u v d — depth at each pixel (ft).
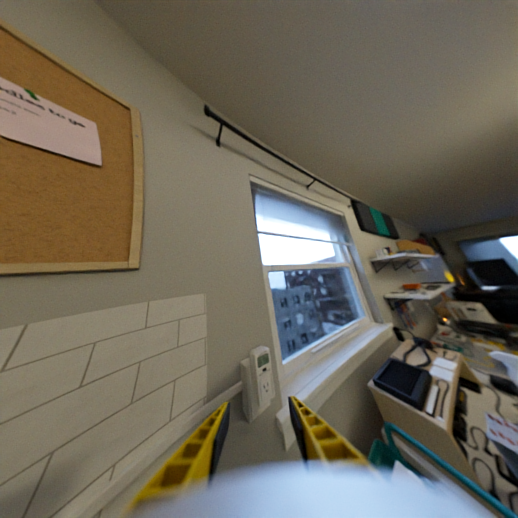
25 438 0.971
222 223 1.963
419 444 1.795
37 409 0.992
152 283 1.349
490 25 2.651
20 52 1.431
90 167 1.364
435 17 2.385
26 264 1.047
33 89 1.381
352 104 2.860
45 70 1.463
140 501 0.176
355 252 4.429
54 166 1.267
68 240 1.163
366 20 2.195
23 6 1.586
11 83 1.335
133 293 1.264
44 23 1.618
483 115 3.866
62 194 1.230
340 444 0.208
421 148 4.227
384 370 2.478
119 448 1.085
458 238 14.359
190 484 0.182
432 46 2.589
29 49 1.465
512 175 6.778
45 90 1.414
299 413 0.268
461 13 2.449
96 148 1.433
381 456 1.931
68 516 0.999
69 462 1.010
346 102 2.809
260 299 1.950
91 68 1.686
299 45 2.181
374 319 4.052
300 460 1.687
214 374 1.421
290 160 3.656
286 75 2.357
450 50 2.700
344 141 3.470
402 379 2.242
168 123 1.961
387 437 1.960
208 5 1.909
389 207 7.398
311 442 0.213
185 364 1.322
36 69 1.438
